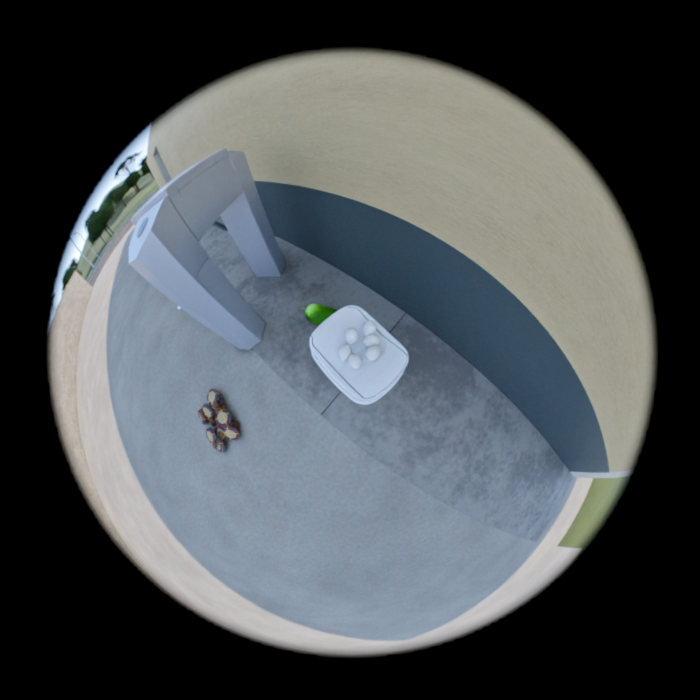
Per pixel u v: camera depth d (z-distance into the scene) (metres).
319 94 0.186
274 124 0.370
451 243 0.574
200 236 0.460
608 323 0.183
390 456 0.906
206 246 1.479
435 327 1.065
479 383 1.017
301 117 0.320
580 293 0.263
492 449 0.881
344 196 0.687
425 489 0.834
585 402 0.405
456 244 0.561
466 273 0.632
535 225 0.275
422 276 0.826
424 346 1.094
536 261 0.357
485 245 0.475
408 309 1.120
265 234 0.919
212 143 0.522
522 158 0.136
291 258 1.324
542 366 0.597
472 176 0.304
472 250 0.531
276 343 1.106
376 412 0.981
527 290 0.459
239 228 0.813
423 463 0.886
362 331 0.662
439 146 0.275
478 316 0.751
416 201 0.517
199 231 0.445
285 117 0.323
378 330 0.666
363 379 0.600
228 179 0.452
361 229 0.822
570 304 0.324
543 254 0.317
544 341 0.518
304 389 1.021
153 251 0.291
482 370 1.014
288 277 1.263
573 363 0.418
